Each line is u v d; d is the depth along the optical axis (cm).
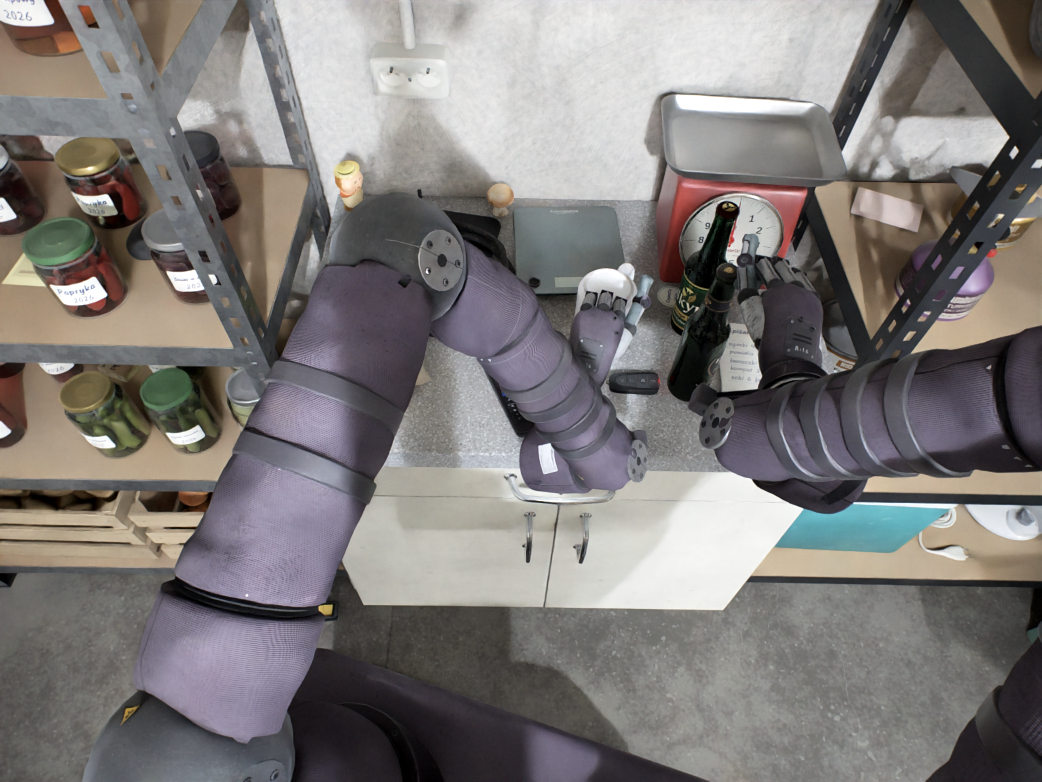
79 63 66.9
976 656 162.4
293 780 43.6
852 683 158.1
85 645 159.1
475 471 101.9
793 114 104.6
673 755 148.4
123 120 65.0
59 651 158.2
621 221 120.4
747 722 152.6
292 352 44.5
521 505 110.9
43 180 112.2
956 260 78.7
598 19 98.7
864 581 161.0
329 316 44.7
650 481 104.0
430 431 93.9
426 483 105.0
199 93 108.4
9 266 100.6
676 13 98.0
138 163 115.4
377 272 45.3
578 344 82.7
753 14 98.1
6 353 93.8
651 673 158.2
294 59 103.8
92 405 113.8
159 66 67.0
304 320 45.9
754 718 153.2
